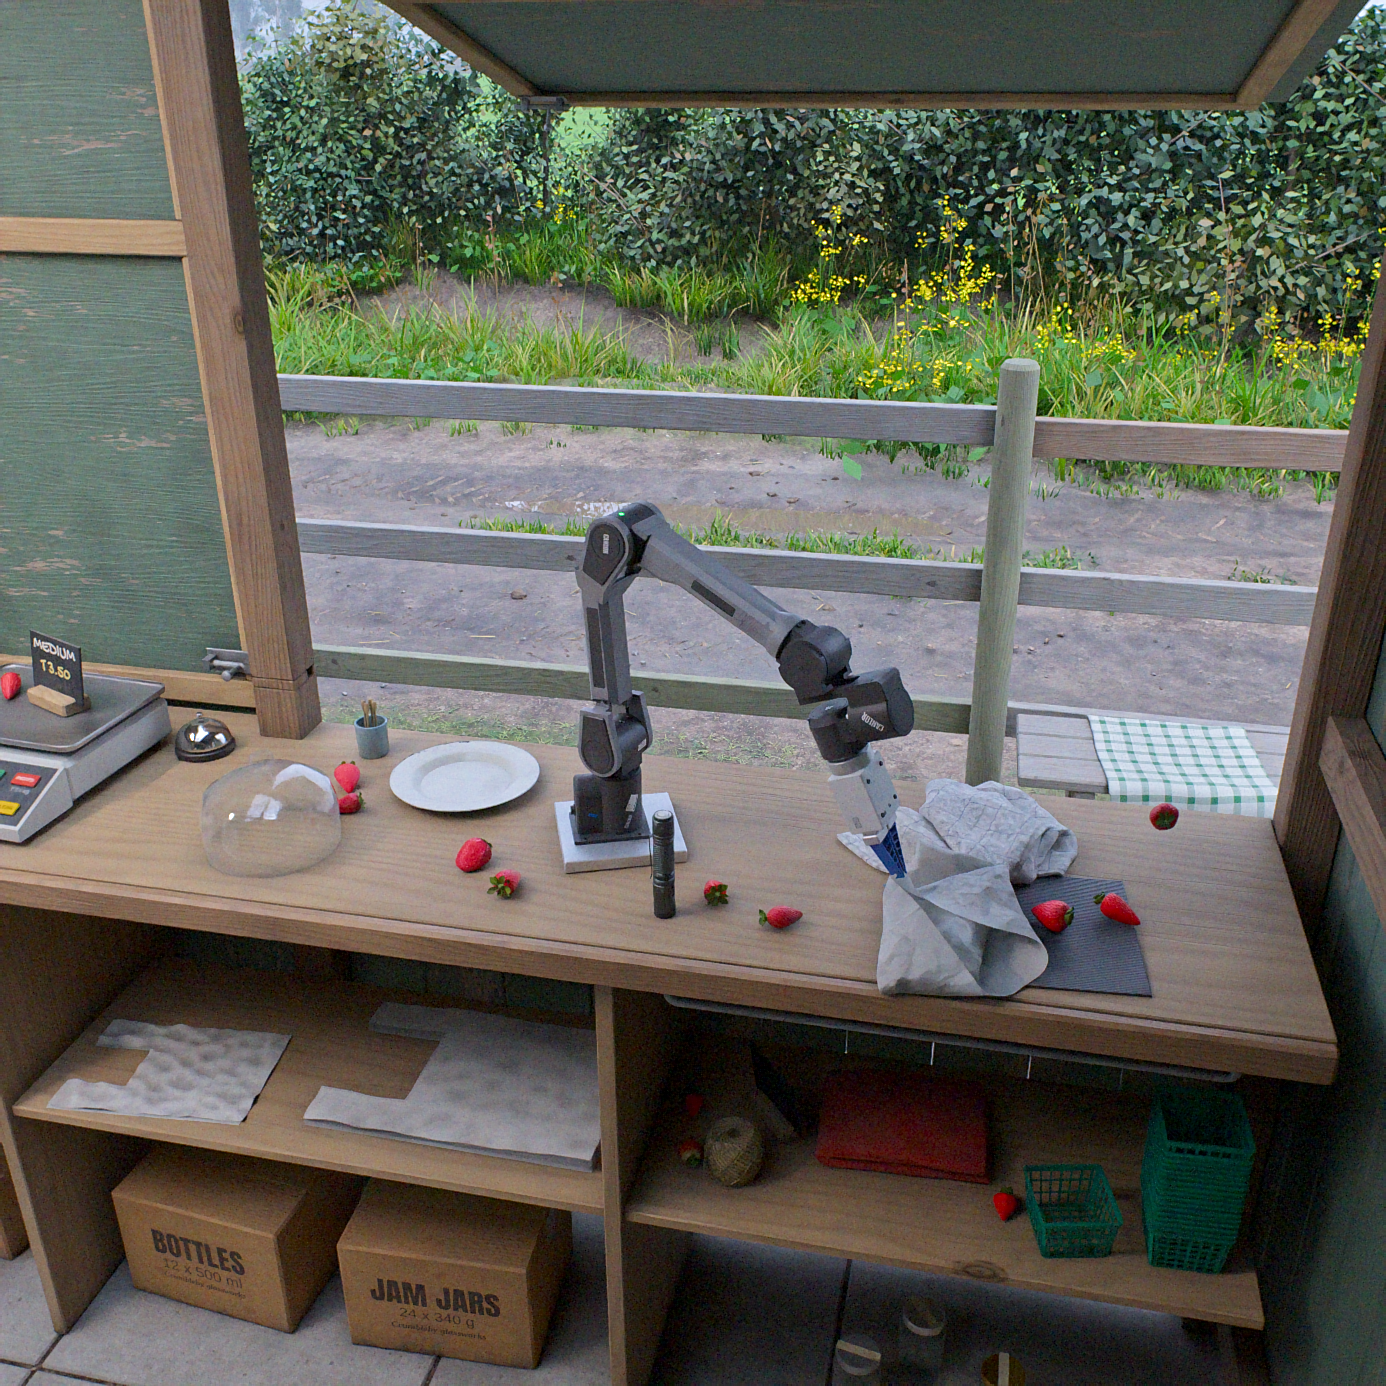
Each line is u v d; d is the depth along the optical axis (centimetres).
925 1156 184.9
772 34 223.9
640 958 158.6
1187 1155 164.1
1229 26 207.3
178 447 202.9
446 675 370.2
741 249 1010.4
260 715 208.8
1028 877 170.4
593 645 169.9
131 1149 231.3
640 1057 183.7
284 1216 213.2
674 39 229.8
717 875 174.3
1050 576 322.6
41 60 183.4
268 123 1059.4
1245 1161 163.2
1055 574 322.2
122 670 219.6
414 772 196.5
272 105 1032.1
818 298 892.7
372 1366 213.2
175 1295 223.7
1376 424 157.4
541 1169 188.5
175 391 199.2
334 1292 226.0
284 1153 191.6
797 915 163.1
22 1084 202.4
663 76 254.7
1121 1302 169.4
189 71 170.8
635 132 1031.3
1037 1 200.2
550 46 238.1
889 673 151.9
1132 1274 172.0
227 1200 216.2
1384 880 143.0
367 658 373.5
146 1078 204.9
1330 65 888.4
